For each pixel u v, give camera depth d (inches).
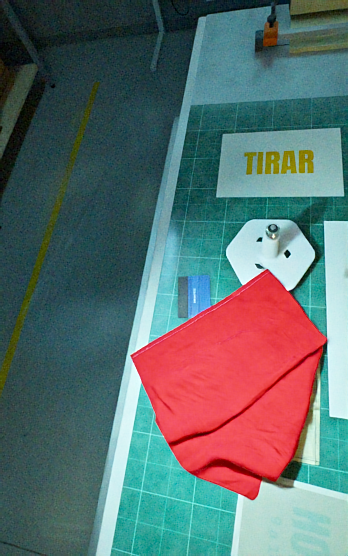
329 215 30.14
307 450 23.75
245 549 22.39
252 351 26.53
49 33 106.87
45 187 86.65
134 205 78.46
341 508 22.15
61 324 70.69
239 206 32.43
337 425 23.98
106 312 69.55
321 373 25.45
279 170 33.00
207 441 25.08
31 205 85.30
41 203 84.84
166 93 90.41
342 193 30.66
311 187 31.56
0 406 66.65
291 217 30.84
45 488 59.14
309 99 35.57
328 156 32.44
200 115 37.97
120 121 90.05
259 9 42.74
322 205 30.65
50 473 59.91
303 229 30.15
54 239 79.62
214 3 84.92
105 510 25.17
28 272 77.57
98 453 59.48
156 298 30.61
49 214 82.90
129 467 25.78
